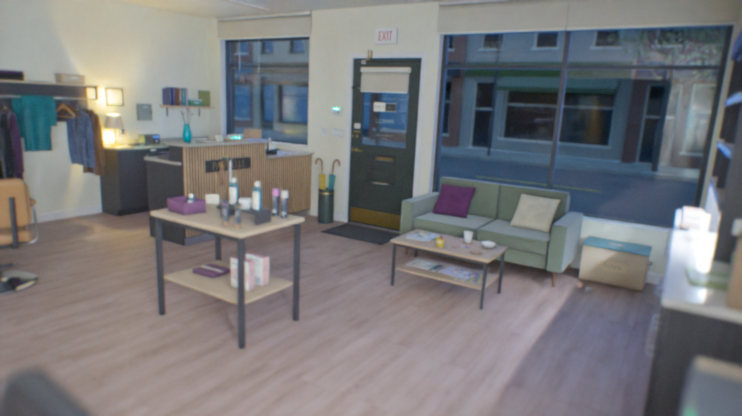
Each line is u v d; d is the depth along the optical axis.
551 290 4.530
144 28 6.786
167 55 7.140
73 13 5.998
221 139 5.534
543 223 4.889
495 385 2.926
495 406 2.718
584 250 4.770
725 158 3.167
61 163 6.145
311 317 3.728
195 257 4.982
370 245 5.697
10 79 5.314
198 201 3.468
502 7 5.197
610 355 3.356
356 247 5.591
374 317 3.780
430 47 5.719
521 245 4.663
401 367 3.078
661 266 4.797
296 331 3.491
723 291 2.164
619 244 4.622
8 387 1.094
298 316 3.658
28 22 5.614
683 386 2.070
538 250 4.591
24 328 3.344
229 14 7.119
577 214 4.979
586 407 2.748
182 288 4.168
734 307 1.950
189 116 7.610
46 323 3.430
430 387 2.873
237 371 2.945
